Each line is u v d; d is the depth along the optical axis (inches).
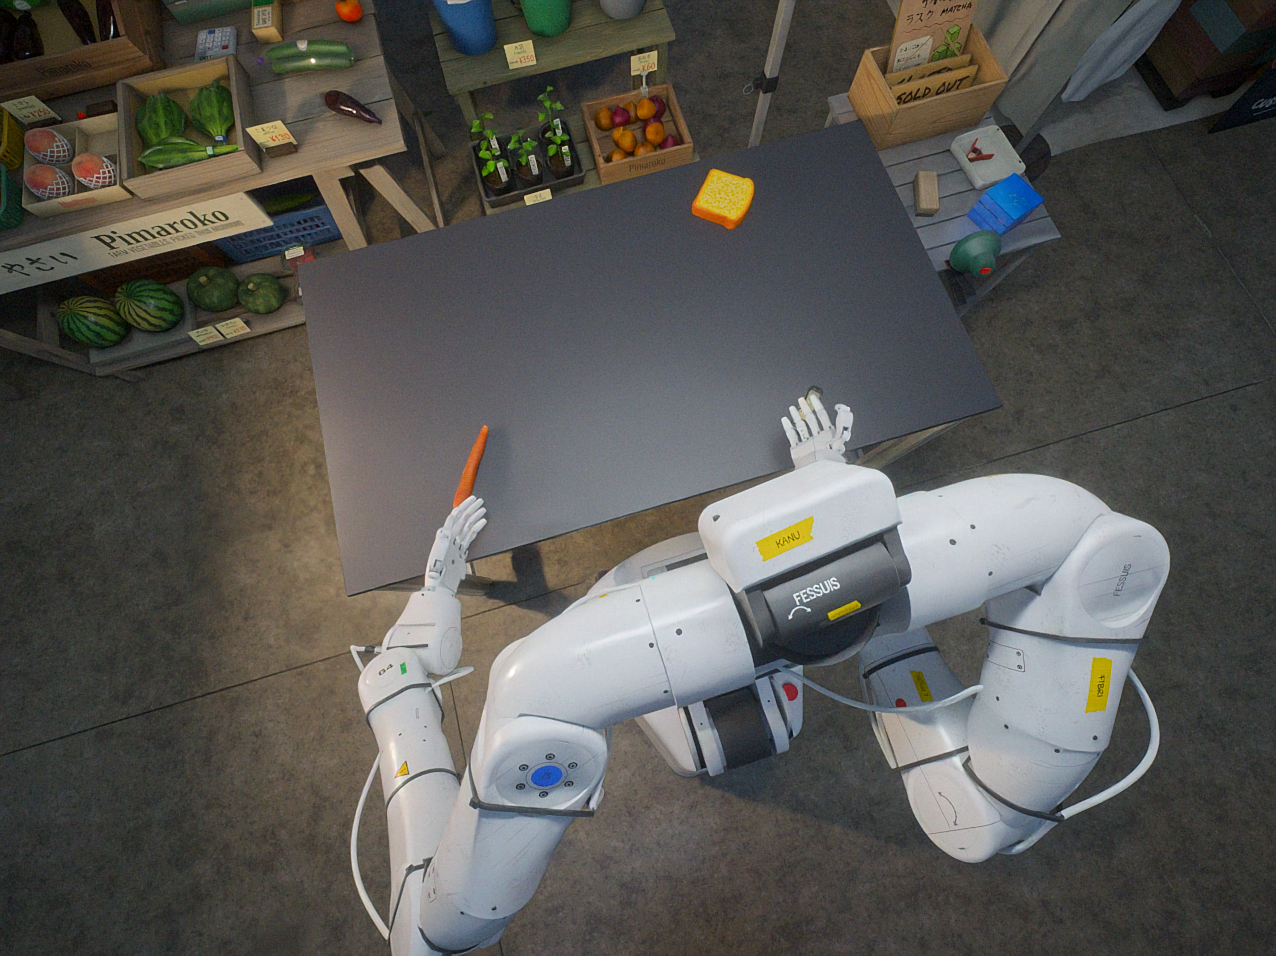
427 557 39.10
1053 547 15.78
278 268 78.21
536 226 45.96
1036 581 16.49
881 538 14.51
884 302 43.44
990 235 47.77
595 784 16.17
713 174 45.59
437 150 85.69
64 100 56.51
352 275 45.15
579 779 15.92
